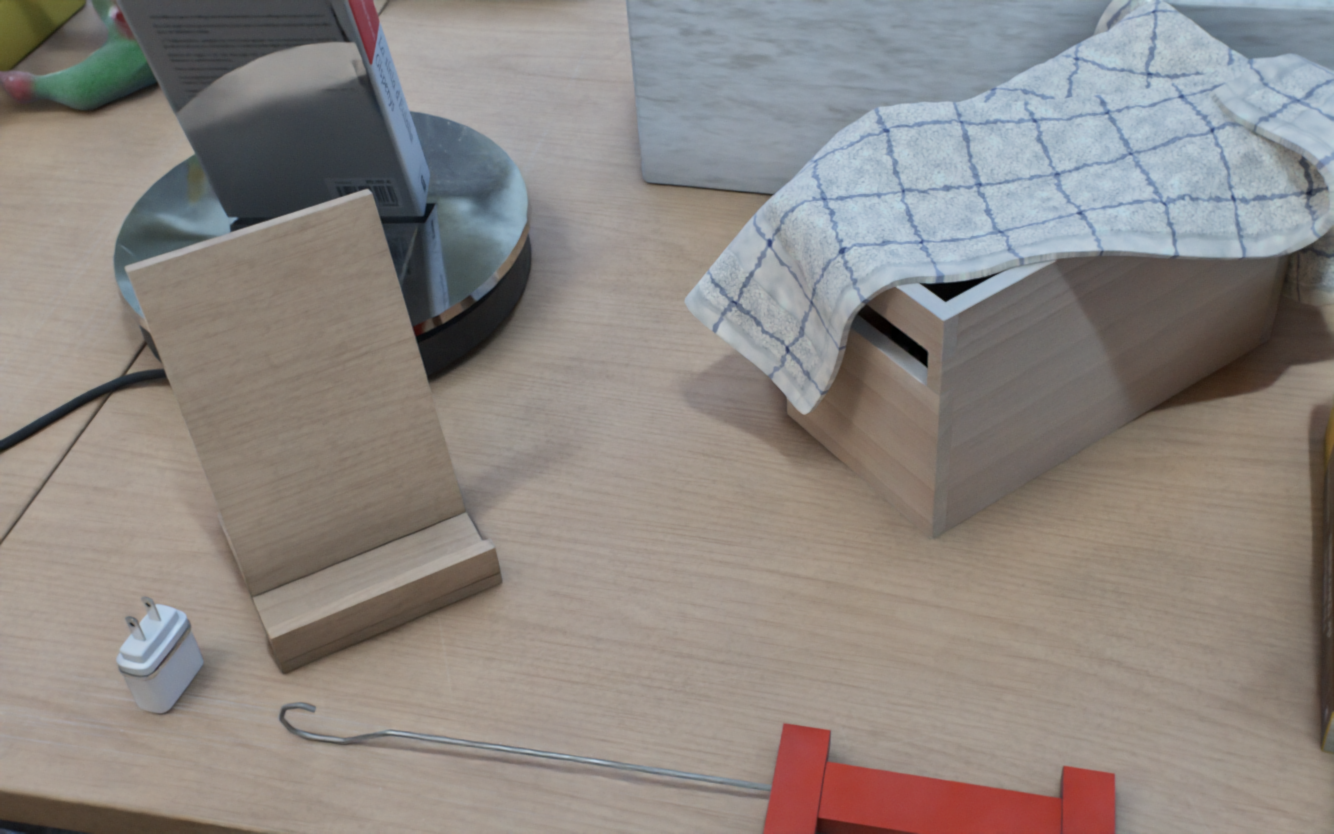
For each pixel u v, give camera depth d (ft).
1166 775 2.522
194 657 2.769
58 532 3.062
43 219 3.790
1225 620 2.725
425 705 2.710
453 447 3.150
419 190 3.377
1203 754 2.544
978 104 2.902
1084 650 2.699
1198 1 3.125
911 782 2.486
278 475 2.804
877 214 2.749
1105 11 3.158
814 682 2.687
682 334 3.345
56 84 4.056
